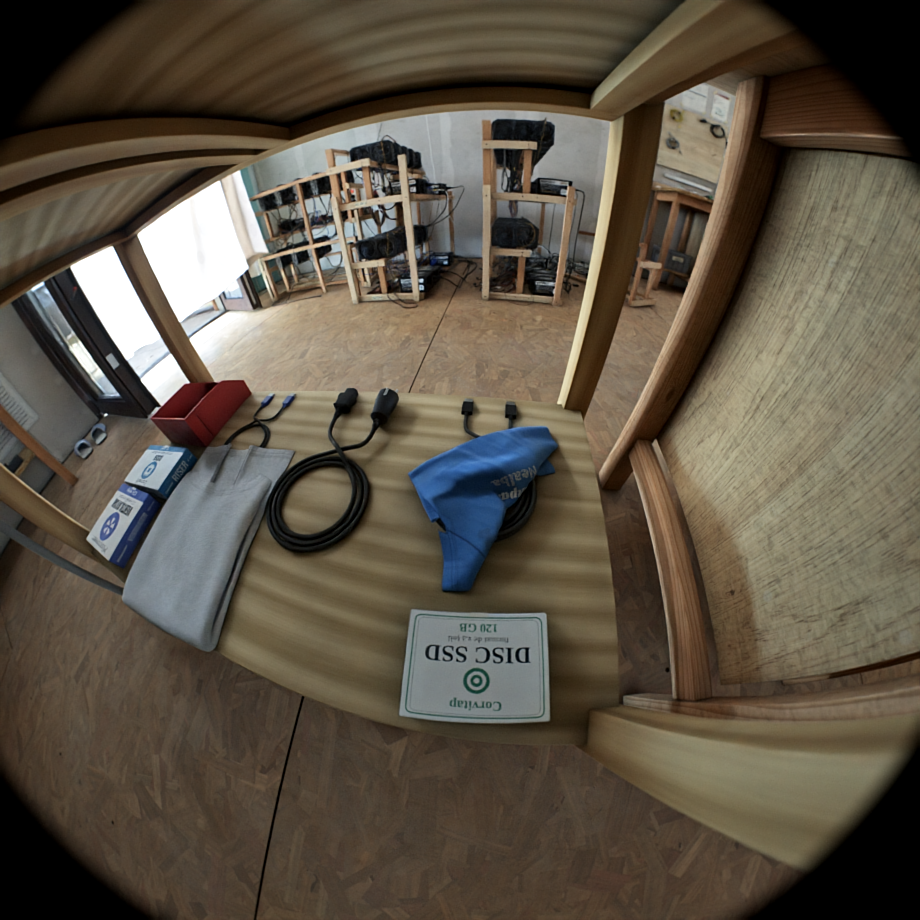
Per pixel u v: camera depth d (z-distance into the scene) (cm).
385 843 17.7
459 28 6.3
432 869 14.9
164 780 16.7
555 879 12.2
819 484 12.6
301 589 26.7
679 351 30.2
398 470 37.2
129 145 5.7
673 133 94.7
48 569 37.9
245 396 51.4
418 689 18.8
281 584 26.9
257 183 162.2
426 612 23.3
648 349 98.7
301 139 18.8
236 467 38.1
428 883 13.2
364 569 28.3
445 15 5.1
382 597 26.3
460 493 32.1
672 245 162.5
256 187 163.6
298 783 22.8
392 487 35.4
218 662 34.1
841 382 10.2
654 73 5.9
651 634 35.8
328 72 9.6
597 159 130.4
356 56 8.3
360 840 17.7
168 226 89.5
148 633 34.8
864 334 7.3
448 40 7.6
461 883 13.2
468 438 40.4
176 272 109.9
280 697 31.9
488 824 19.8
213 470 37.9
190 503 33.2
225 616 23.8
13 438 44.8
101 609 35.4
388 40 7.1
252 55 5.1
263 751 25.4
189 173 18.7
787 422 16.5
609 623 22.8
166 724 24.0
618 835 15.4
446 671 19.8
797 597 12.6
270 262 215.4
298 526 31.9
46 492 60.7
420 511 32.9
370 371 91.0
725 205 16.1
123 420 90.9
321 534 30.5
